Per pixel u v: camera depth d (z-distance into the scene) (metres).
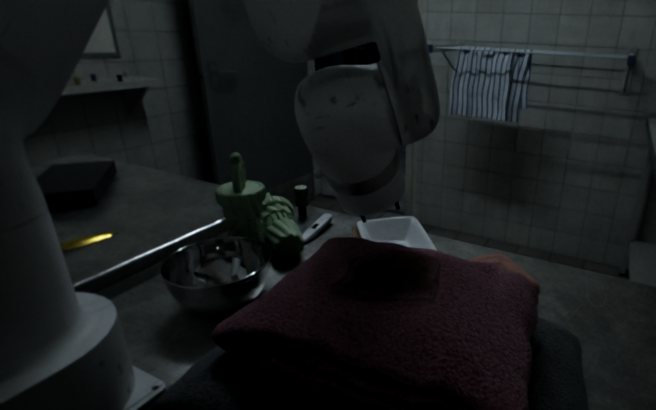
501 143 2.602
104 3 0.357
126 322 0.453
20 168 0.271
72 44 0.350
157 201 0.763
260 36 0.317
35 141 1.964
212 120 2.436
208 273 0.520
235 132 2.593
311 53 0.326
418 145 2.845
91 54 2.095
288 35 0.307
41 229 0.290
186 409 0.294
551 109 2.414
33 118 0.310
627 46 2.157
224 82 2.455
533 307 0.340
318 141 0.345
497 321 0.295
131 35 2.257
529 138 2.520
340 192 0.408
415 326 0.274
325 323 0.286
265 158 2.849
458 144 2.722
